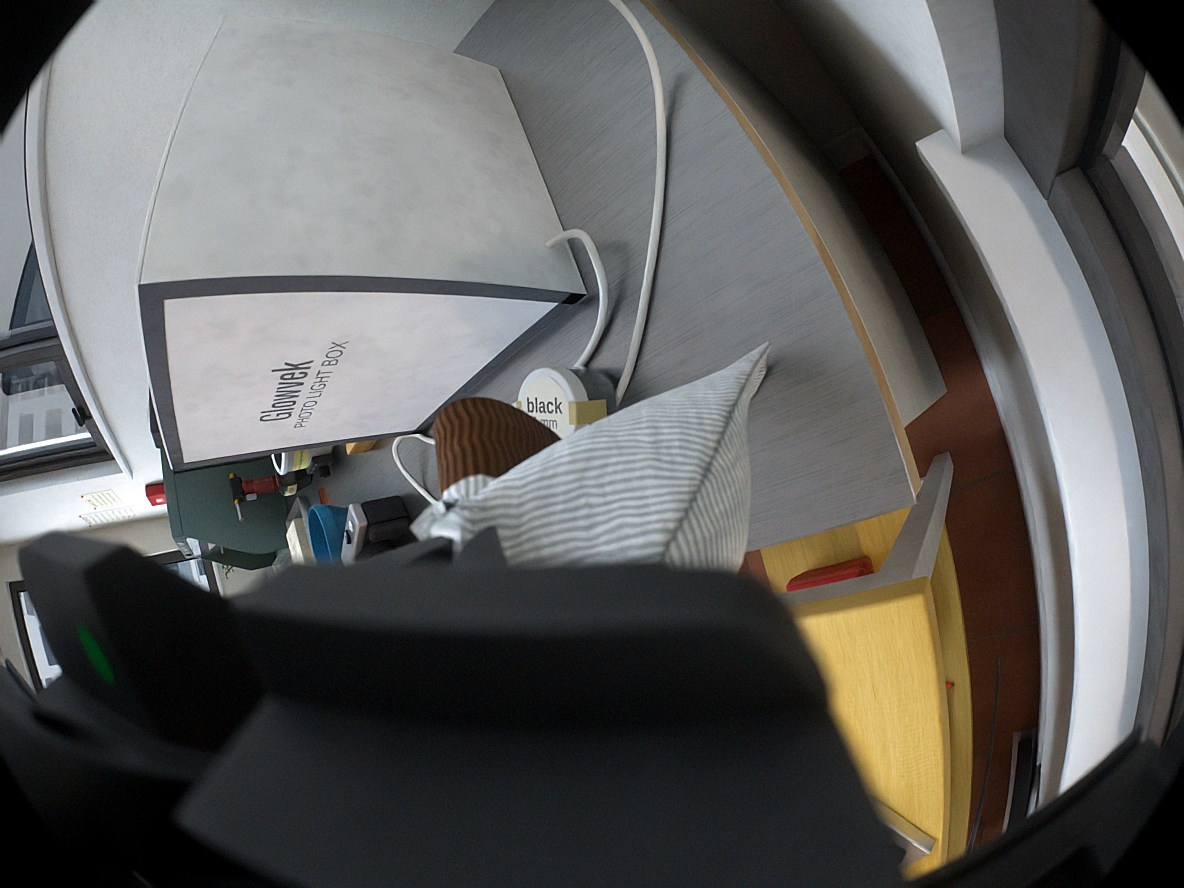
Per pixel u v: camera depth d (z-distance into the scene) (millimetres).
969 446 740
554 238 278
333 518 601
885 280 441
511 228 267
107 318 465
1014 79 89
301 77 189
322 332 220
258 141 164
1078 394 148
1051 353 157
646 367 272
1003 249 165
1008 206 156
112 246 362
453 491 108
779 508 228
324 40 206
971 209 172
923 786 202
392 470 530
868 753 233
